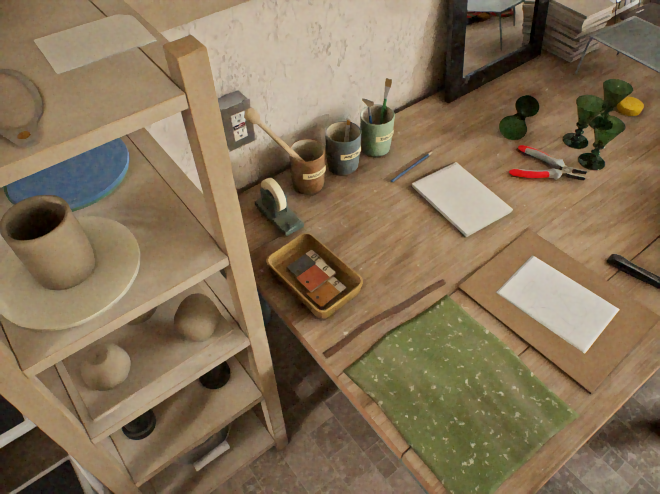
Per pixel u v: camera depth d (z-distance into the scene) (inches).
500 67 65.91
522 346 42.44
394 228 50.79
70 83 22.83
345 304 45.31
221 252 30.89
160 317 38.67
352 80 55.60
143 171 35.54
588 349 41.91
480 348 42.36
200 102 23.02
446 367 41.27
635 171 55.33
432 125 60.85
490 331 43.38
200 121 23.63
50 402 28.92
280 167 57.04
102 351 34.02
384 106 55.40
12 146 20.16
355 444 56.37
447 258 48.33
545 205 52.40
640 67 67.75
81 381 35.53
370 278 47.03
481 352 42.13
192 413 44.23
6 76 23.27
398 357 41.91
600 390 39.95
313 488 53.60
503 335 43.12
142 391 35.36
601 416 38.67
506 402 39.38
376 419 38.81
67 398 35.27
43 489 45.79
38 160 20.09
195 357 36.95
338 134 55.34
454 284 46.46
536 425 38.21
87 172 34.63
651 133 59.26
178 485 51.04
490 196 52.66
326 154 57.90
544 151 57.61
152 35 25.20
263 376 42.98
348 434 57.07
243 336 38.06
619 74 66.81
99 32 25.46
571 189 53.78
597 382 40.12
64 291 28.91
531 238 49.39
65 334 27.53
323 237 50.21
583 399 39.52
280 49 47.41
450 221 51.02
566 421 38.44
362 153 57.91
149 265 30.36
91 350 34.15
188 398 45.08
